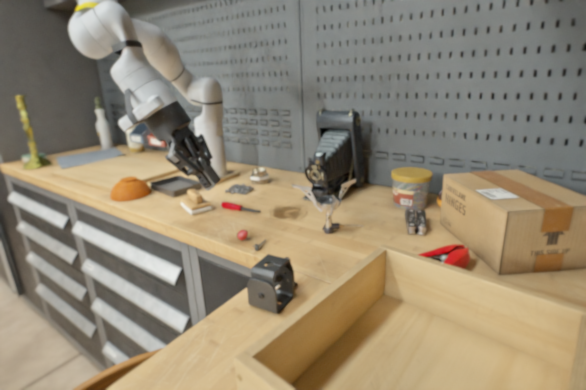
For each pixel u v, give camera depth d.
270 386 0.303
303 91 1.164
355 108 1.070
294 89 1.184
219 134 1.184
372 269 0.497
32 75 1.675
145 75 0.624
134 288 1.109
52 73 1.740
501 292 0.423
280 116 1.249
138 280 1.096
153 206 1.007
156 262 0.967
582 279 0.585
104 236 1.136
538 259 0.599
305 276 0.631
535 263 0.601
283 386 0.302
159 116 0.631
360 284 0.478
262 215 0.908
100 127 1.808
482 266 0.635
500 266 0.601
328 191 0.965
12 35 1.593
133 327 1.190
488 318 0.442
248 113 1.337
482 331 0.451
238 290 0.796
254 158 1.381
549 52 0.764
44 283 1.753
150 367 0.449
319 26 1.069
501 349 0.428
